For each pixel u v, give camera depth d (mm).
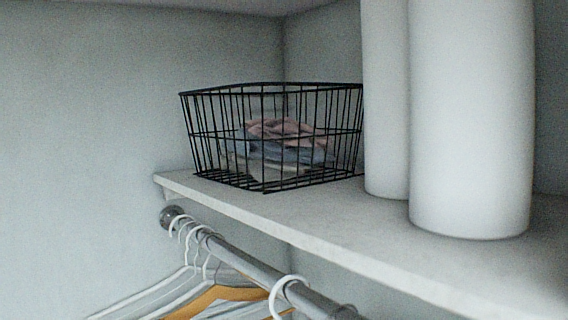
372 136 516
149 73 773
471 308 237
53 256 691
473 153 326
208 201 566
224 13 857
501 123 316
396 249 328
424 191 366
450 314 637
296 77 929
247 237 945
